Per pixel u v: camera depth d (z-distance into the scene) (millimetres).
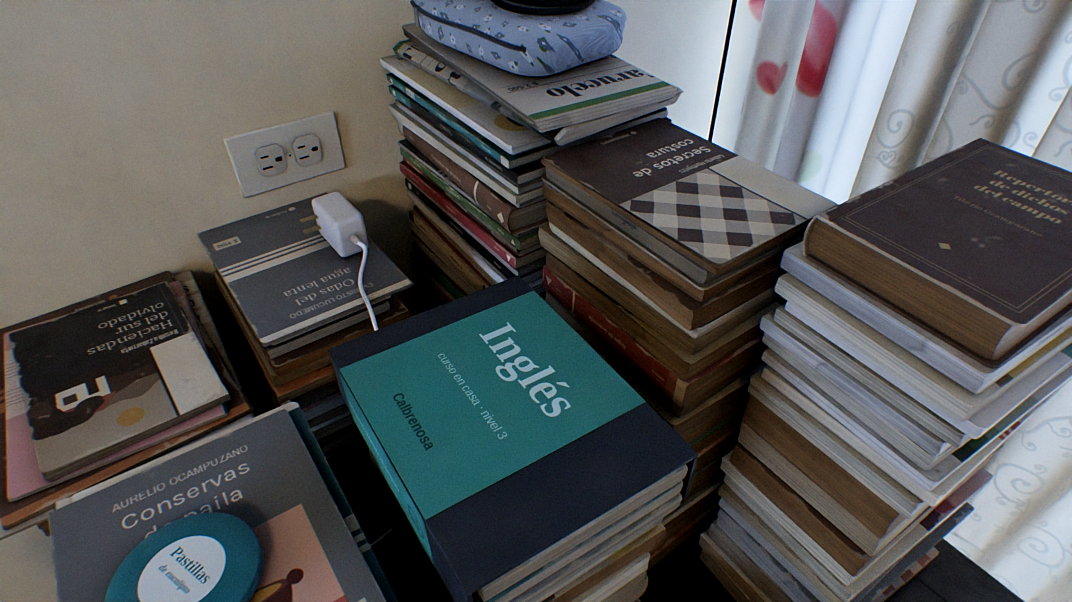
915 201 419
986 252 376
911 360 379
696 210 462
